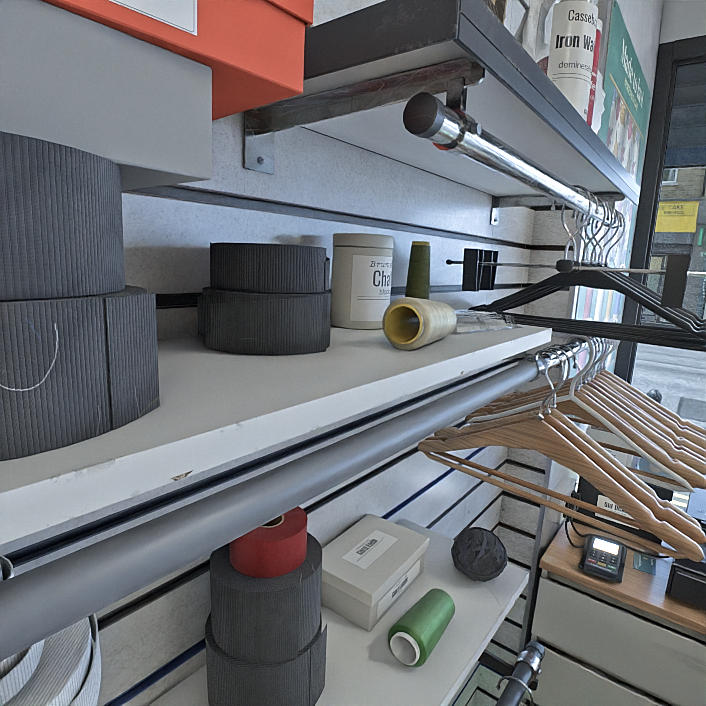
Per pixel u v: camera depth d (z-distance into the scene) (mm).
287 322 369
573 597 1203
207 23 224
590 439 682
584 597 1185
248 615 427
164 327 431
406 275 747
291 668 443
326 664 536
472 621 612
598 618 1168
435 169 724
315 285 397
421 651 523
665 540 552
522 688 626
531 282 1213
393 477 815
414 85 361
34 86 179
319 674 484
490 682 1434
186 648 507
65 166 178
